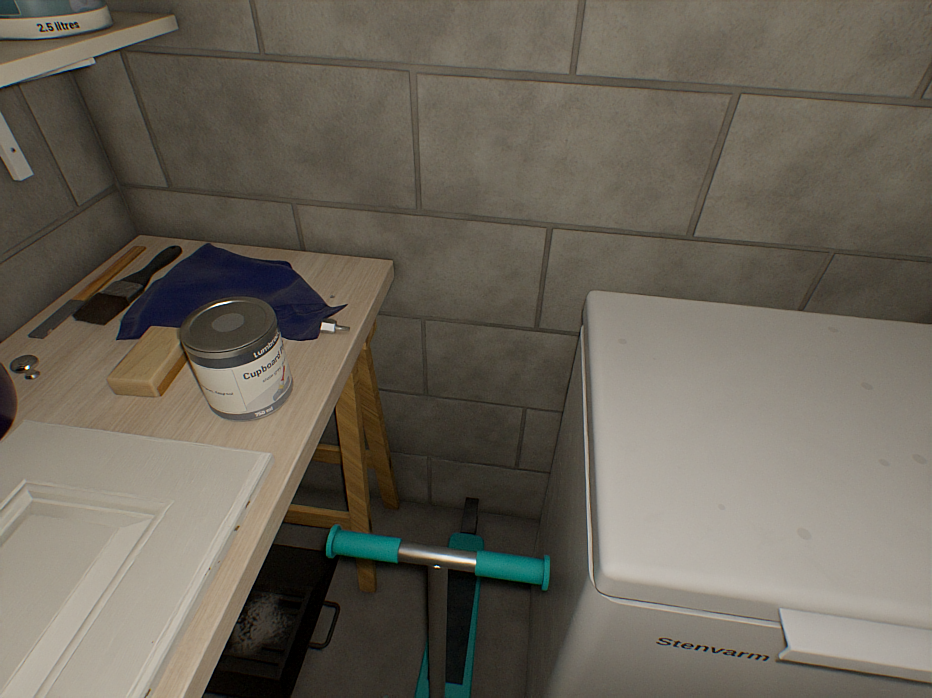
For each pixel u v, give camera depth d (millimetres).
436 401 1190
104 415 654
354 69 757
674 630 533
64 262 846
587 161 796
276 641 1187
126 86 819
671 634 540
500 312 1002
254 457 566
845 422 616
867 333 748
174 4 734
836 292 879
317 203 910
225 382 606
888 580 471
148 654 418
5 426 602
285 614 1232
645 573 472
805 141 736
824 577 471
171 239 984
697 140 755
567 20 683
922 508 530
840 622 460
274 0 714
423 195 868
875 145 727
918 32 640
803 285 879
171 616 441
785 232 824
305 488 1500
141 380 658
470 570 660
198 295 814
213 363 586
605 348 705
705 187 800
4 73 514
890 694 560
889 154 732
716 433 597
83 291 842
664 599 487
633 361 686
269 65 769
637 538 495
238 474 549
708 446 582
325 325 773
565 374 1082
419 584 1301
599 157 789
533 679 961
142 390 667
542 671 837
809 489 543
